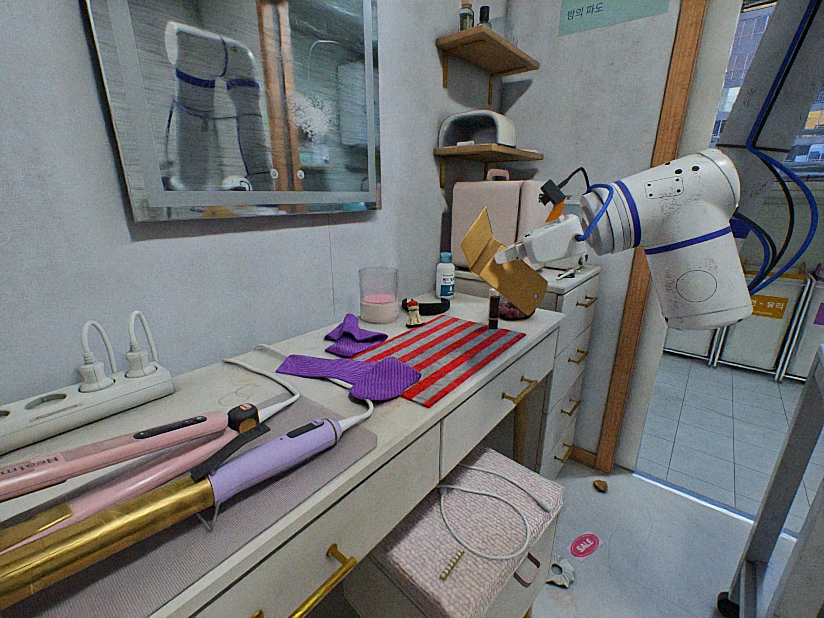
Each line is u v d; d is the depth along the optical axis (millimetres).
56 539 260
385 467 462
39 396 481
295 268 819
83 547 265
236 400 547
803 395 749
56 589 283
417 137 1043
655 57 1051
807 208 2078
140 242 589
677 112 1041
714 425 1723
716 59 1015
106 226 552
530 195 970
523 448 1035
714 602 978
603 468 1422
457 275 1158
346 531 426
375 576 675
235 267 715
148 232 594
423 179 1100
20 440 439
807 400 741
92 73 509
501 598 633
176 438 386
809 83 482
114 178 549
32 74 467
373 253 998
